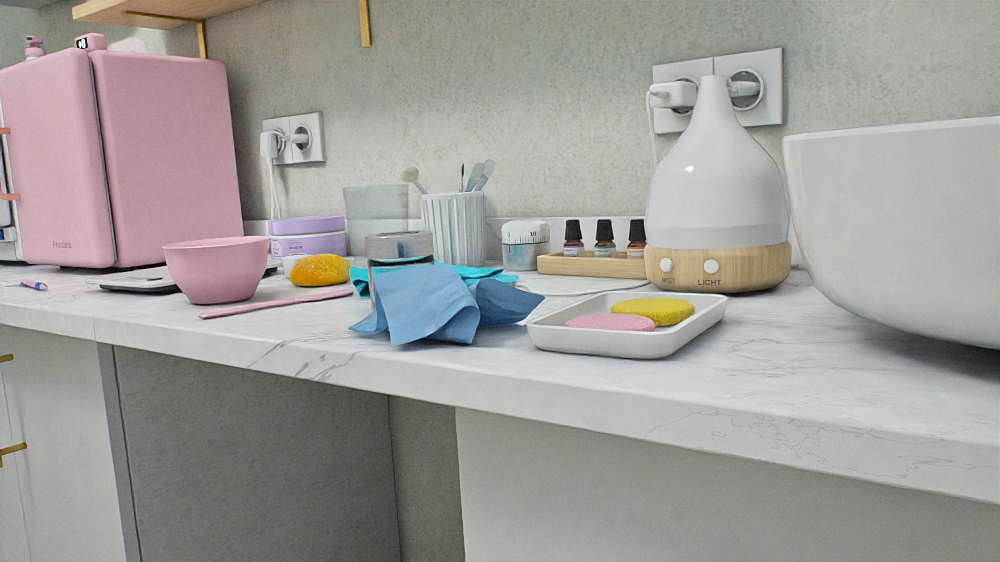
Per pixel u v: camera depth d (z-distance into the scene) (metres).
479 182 1.033
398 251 0.707
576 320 0.558
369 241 0.718
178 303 0.869
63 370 0.975
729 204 0.687
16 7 1.902
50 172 1.221
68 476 1.014
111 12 1.343
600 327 0.530
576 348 0.523
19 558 1.166
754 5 0.848
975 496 0.341
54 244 1.249
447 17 1.105
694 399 0.417
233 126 1.445
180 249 0.809
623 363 0.498
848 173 0.436
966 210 0.377
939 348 0.488
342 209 1.299
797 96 0.835
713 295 0.612
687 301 0.606
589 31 0.973
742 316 0.620
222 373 1.044
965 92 0.742
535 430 0.533
